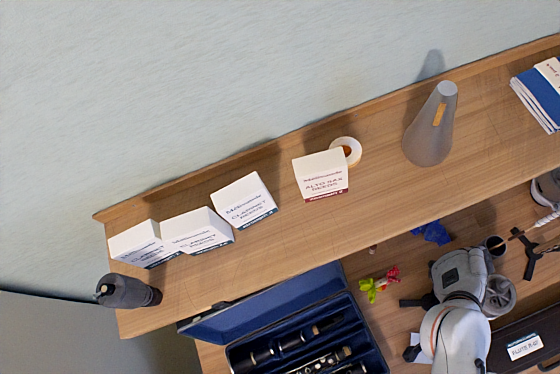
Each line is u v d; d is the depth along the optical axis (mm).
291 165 509
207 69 346
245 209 430
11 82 268
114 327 888
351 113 496
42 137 339
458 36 432
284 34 341
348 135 512
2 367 514
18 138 326
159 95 354
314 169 402
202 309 455
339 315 830
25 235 486
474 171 460
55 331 681
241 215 440
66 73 286
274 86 404
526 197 882
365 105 493
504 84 501
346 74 429
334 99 468
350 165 480
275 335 854
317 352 824
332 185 444
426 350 457
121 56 295
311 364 781
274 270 455
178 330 635
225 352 817
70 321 738
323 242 458
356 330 806
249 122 448
